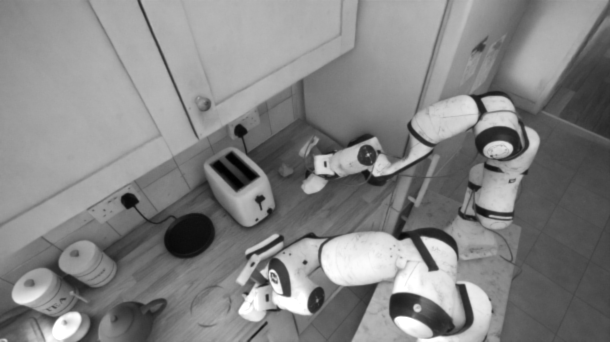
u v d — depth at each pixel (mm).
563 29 2485
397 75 1072
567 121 2922
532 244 2163
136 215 1219
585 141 2766
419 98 1070
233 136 1323
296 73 955
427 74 1006
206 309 1049
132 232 1232
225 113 836
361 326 1164
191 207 1301
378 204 1332
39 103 536
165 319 1031
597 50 3678
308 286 839
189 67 691
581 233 2211
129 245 1197
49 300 974
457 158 2659
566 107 3052
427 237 646
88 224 1090
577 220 2276
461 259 1322
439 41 913
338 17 969
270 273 856
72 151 616
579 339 1796
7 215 593
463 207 1209
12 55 480
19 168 566
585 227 2240
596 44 3760
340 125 1465
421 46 949
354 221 1251
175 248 1170
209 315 1037
